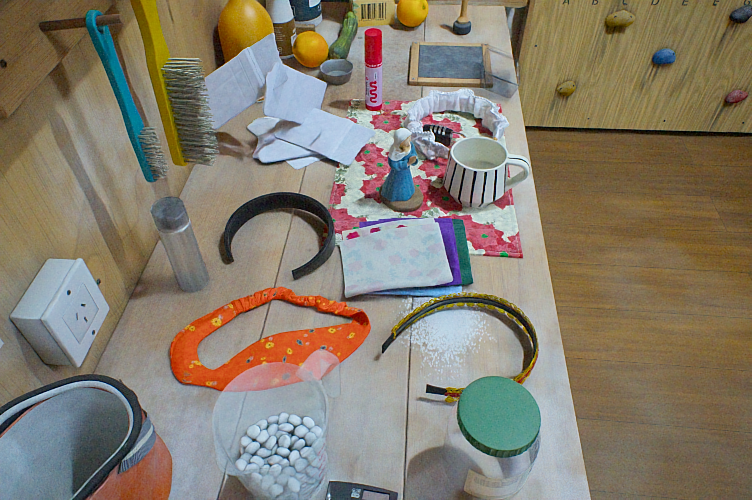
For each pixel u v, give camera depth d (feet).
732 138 7.925
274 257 2.544
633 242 6.587
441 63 3.649
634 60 7.215
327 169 2.972
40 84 1.776
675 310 5.913
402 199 2.722
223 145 3.125
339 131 3.025
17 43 1.585
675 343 5.637
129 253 2.378
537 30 7.038
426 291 2.366
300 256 2.547
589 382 5.346
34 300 1.722
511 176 2.916
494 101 3.398
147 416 1.606
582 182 7.330
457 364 2.152
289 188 2.870
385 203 2.739
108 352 2.210
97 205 2.120
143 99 2.431
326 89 3.514
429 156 2.972
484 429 1.610
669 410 5.150
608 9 6.796
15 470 1.578
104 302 1.981
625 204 7.033
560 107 7.763
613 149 7.798
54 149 1.857
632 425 5.054
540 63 7.338
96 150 2.096
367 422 1.997
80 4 1.862
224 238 2.541
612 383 5.338
